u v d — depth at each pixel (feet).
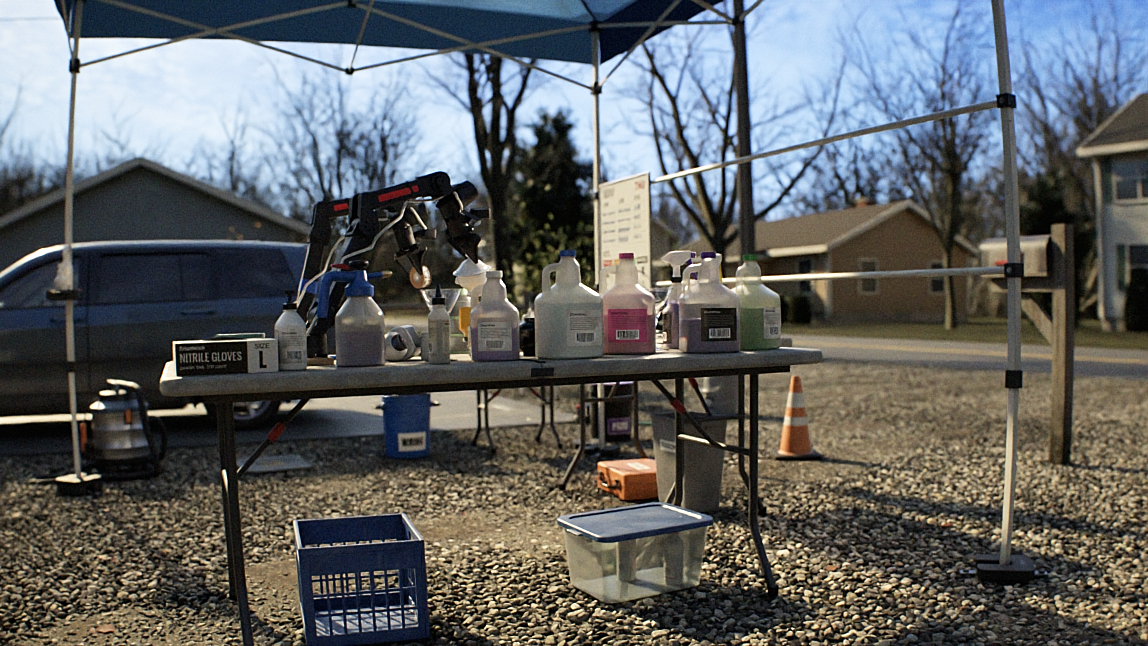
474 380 7.054
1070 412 14.516
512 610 8.412
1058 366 14.511
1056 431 14.577
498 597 8.834
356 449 18.339
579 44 17.098
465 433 20.576
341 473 15.598
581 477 15.100
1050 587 8.194
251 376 6.313
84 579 8.905
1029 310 15.155
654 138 100.230
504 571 9.773
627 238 16.050
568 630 7.887
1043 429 18.877
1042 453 15.793
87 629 7.332
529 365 7.244
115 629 7.414
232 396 6.424
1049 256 14.565
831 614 8.047
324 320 7.281
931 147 93.271
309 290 8.598
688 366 7.873
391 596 8.465
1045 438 17.488
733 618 8.055
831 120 98.026
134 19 13.522
